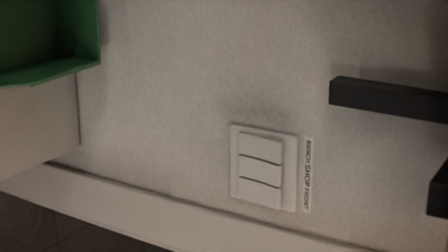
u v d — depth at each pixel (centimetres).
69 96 87.6
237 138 76.1
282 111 73.0
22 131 81.2
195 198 83.1
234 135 76.2
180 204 83.2
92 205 92.2
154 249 268.0
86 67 78.6
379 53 65.1
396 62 64.3
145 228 87.7
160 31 78.9
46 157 85.6
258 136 73.9
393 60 64.4
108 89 86.1
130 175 88.2
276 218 77.3
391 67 64.8
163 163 84.4
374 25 64.5
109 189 89.4
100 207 91.4
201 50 76.5
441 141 63.9
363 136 68.5
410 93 61.1
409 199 67.5
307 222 75.1
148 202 86.1
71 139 89.2
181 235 84.5
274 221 77.6
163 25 78.5
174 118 81.4
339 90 64.9
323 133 71.0
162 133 83.1
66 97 87.1
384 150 67.6
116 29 82.6
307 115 71.4
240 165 76.4
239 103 75.7
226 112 77.0
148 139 84.7
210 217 81.1
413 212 67.6
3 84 70.9
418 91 61.5
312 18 68.0
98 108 88.0
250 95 74.6
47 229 212.8
